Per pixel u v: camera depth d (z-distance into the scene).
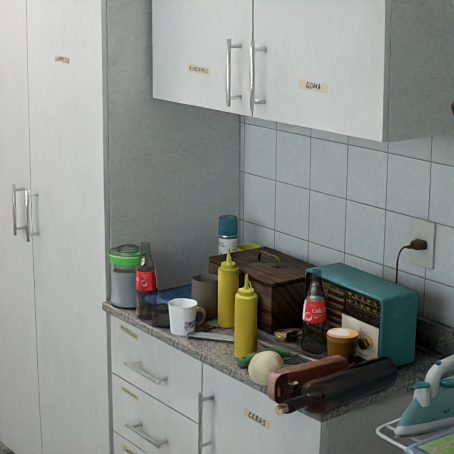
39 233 3.316
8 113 3.410
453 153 2.493
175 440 2.780
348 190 2.818
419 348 2.599
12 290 3.542
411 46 2.240
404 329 2.447
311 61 2.393
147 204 3.036
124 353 2.954
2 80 3.422
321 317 2.556
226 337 2.668
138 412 2.927
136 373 2.911
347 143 2.801
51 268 3.274
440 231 2.555
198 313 2.778
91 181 2.998
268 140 3.079
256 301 2.530
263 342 2.636
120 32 2.894
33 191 3.318
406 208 2.644
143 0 2.920
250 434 2.492
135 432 2.866
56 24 3.071
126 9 2.893
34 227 3.342
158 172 3.040
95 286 3.049
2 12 3.369
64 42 3.042
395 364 2.453
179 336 2.711
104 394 3.082
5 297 3.598
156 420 2.850
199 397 2.581
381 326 2.409
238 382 2.511
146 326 2.798
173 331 2.726
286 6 2.443
